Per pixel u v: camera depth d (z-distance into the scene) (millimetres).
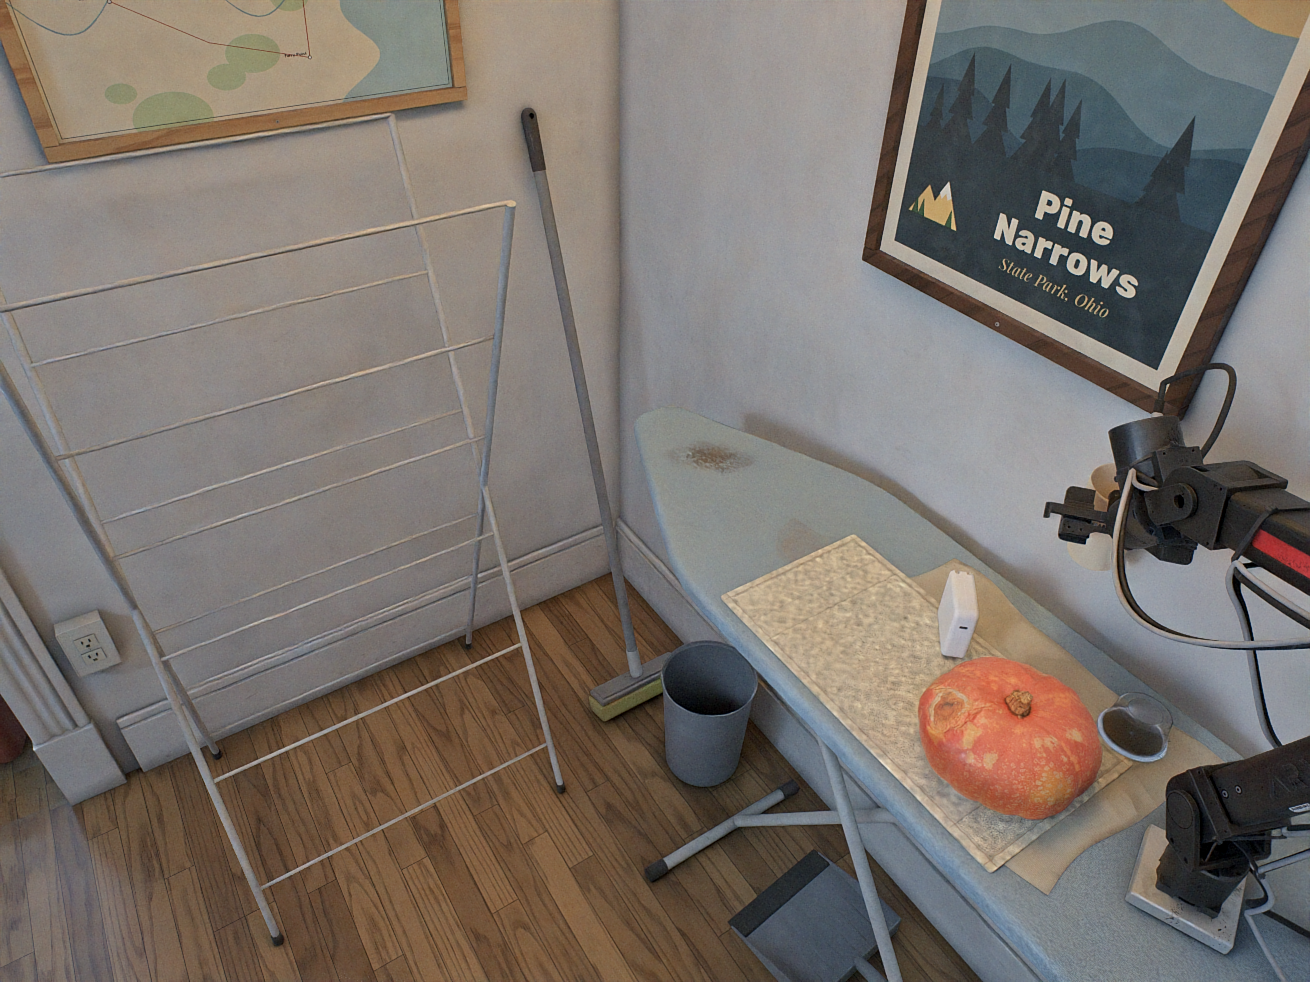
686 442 1470
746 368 1691
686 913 1760
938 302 1250
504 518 2186
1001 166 1087
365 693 2156
